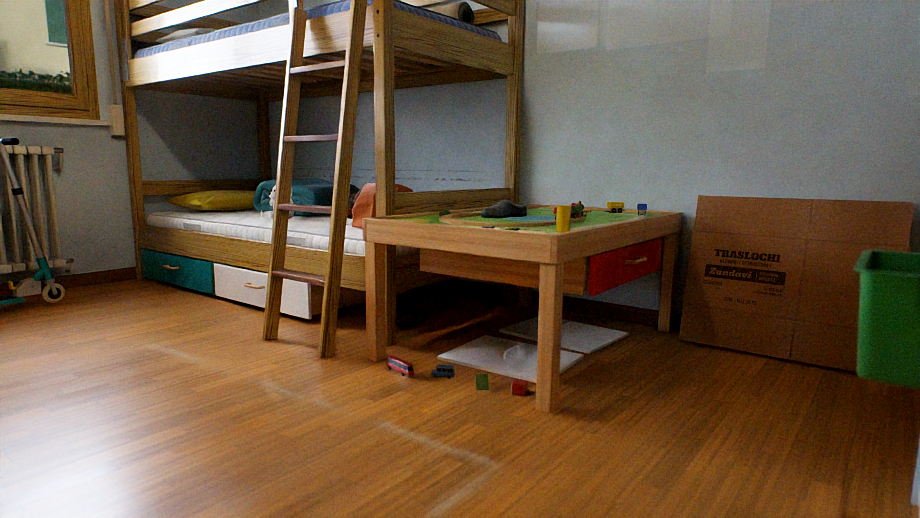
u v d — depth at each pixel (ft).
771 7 7.042
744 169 7.449
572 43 8.650
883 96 6.496
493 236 5.534
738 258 7.313
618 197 8.518
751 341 7.136
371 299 6.707
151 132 11.513
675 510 3.901
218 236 9.510
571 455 4.633
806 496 4.081
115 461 4.479
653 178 8.172
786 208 7.045
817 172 6.969
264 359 6.851
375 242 6.528
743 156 7.437
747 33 7.234
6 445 4.718
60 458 4.518
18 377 6.211
